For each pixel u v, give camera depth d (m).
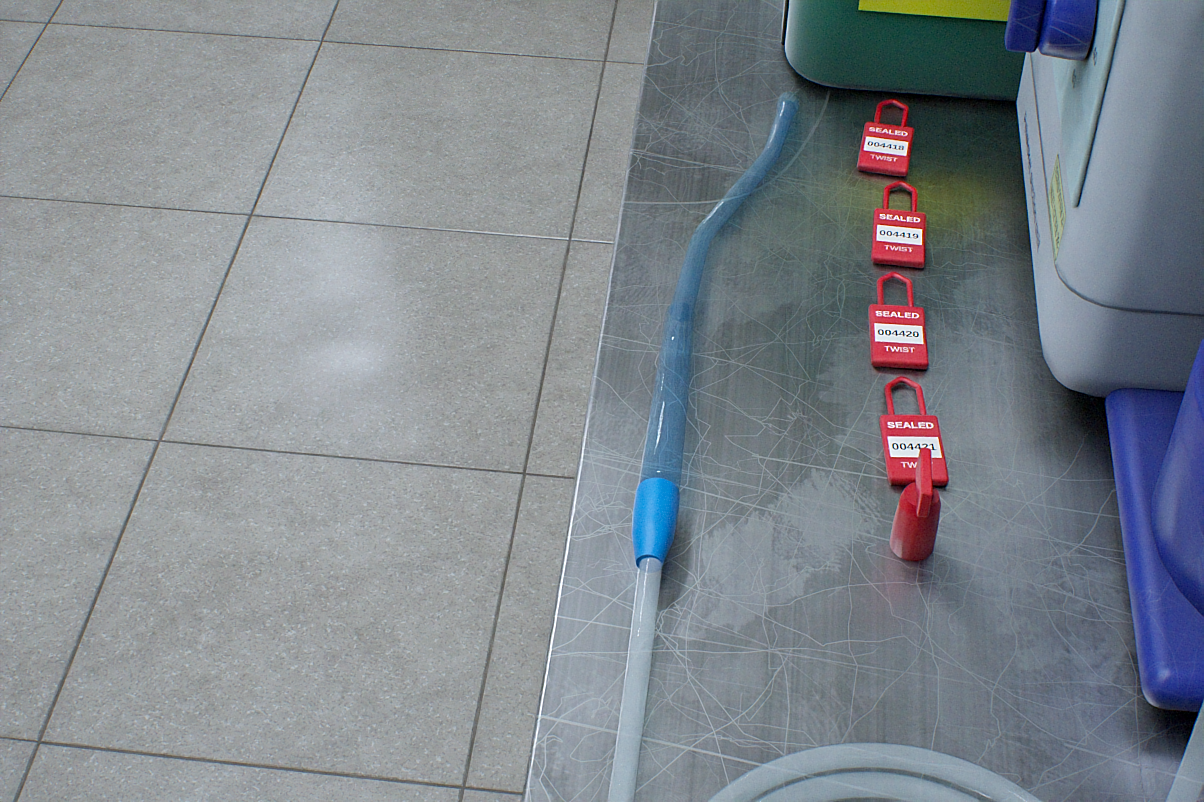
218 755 1.636
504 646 1.733
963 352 0.700
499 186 2.258
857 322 0.712
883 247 0.739
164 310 2.079
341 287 2.113
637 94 2.408
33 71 2.431
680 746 0.565
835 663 0.589
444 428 1.946
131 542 1.821
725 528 0.632
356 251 2.161
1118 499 0.625
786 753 0.563
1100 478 0.652
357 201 2.231
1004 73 0.810
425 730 1.660
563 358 2.029
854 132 0.805
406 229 2.193
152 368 2.008
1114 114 0.584
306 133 2.334
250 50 2.473
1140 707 0.578
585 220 2.210
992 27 0.794
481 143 2.323
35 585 1.778
